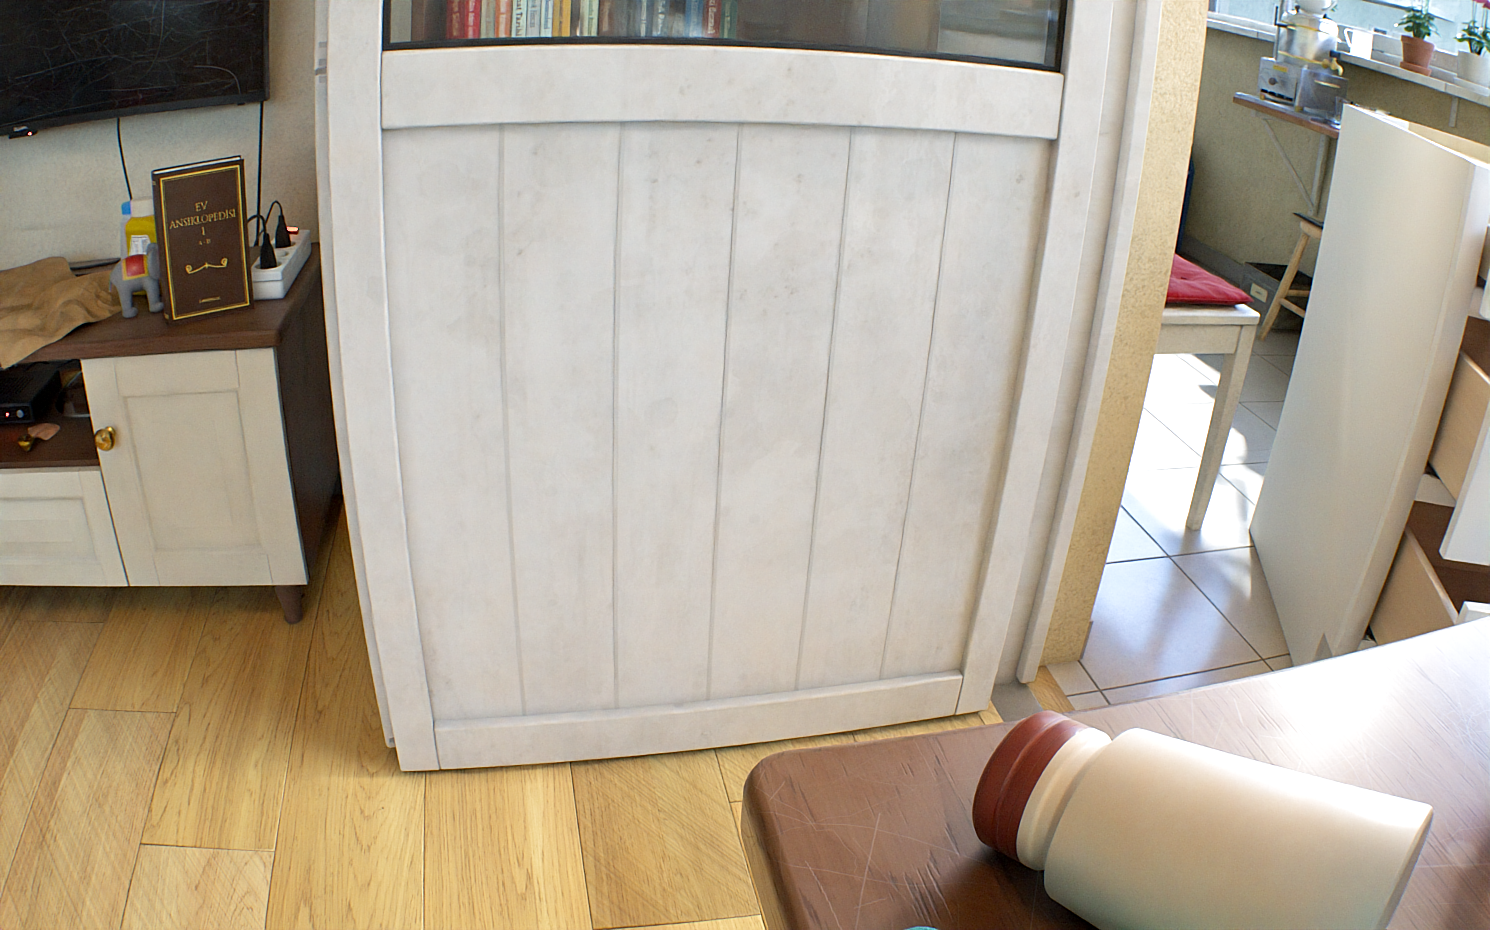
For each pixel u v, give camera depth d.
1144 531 1.946
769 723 1.345
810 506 1.229
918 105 1.031
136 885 0.996
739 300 1.096
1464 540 1.066
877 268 1.117
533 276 1.030
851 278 1.115
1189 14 1.141
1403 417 1.261
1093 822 0.212
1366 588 1.328
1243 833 0.188
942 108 1.039
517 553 1.163
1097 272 1.232
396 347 1.025
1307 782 0.195
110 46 1.352
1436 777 0.269
